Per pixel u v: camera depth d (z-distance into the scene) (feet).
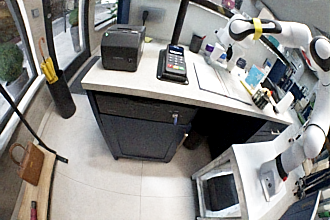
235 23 1.175
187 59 1.939
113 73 1.237
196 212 2.507
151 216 2.242
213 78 1.682
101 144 3.023
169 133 1.926
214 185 2.324
